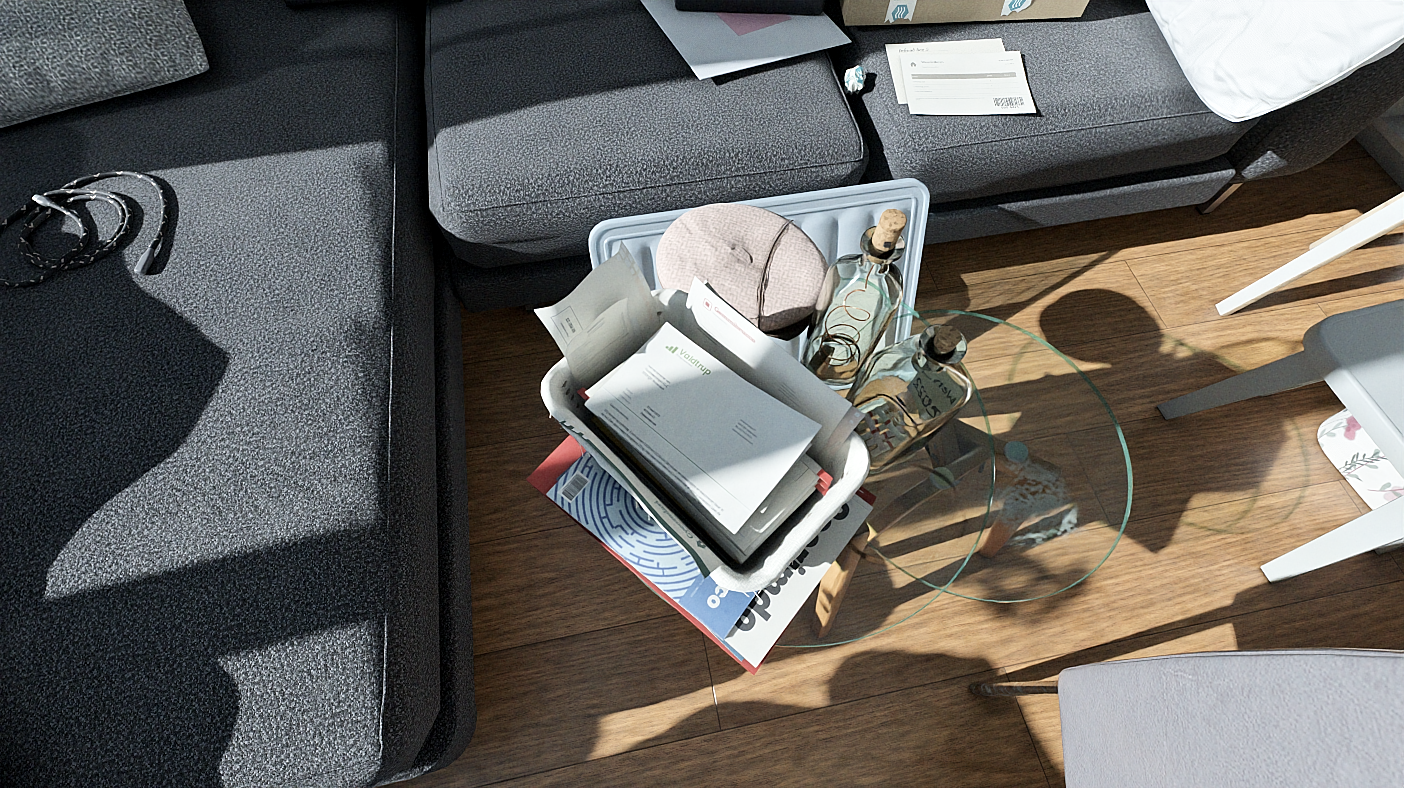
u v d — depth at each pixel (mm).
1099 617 1101
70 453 746
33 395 778
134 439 754
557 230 1007
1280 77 932
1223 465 1233
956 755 1002
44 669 648
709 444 575
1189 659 579
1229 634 1094
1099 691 690
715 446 574
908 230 1105
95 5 945
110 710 637
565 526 1151
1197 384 1312
